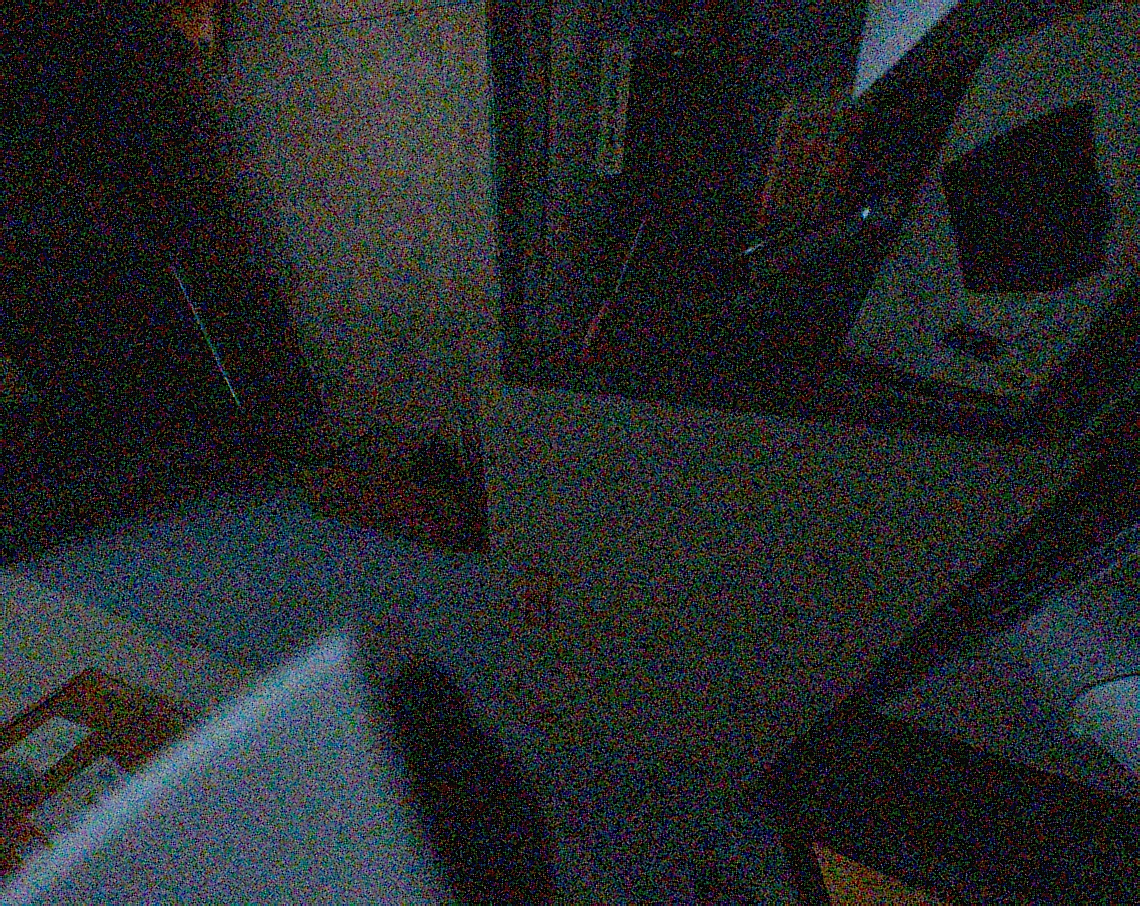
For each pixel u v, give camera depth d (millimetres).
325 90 1063
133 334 1501
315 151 1161
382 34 957
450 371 1446
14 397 1215
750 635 454
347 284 1379
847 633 407
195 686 869
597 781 106
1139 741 327
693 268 402
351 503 1390
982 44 175
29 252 1209
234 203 1341
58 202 1229
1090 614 321
